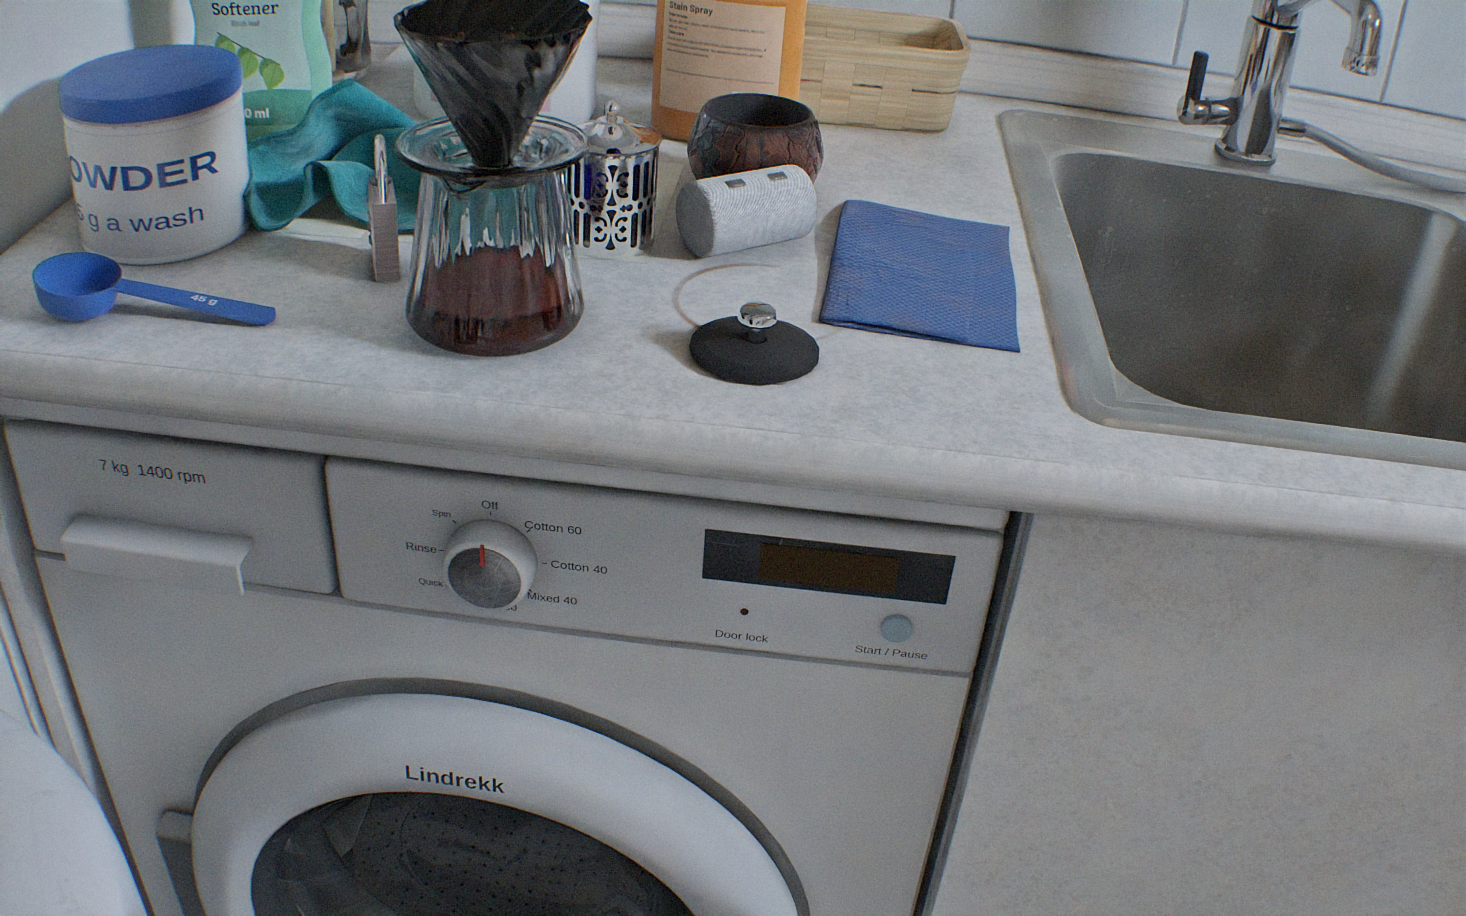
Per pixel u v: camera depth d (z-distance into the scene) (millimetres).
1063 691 743
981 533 708
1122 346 1106
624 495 711
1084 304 778
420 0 916
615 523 717
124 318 682
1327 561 681
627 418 637
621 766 791
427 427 637
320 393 638
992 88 1116
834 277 774
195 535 741
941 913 859
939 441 640
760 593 736
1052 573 698
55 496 742
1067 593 705
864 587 727
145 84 700
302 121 811
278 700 823
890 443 636
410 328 693
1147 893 836
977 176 949
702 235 778
